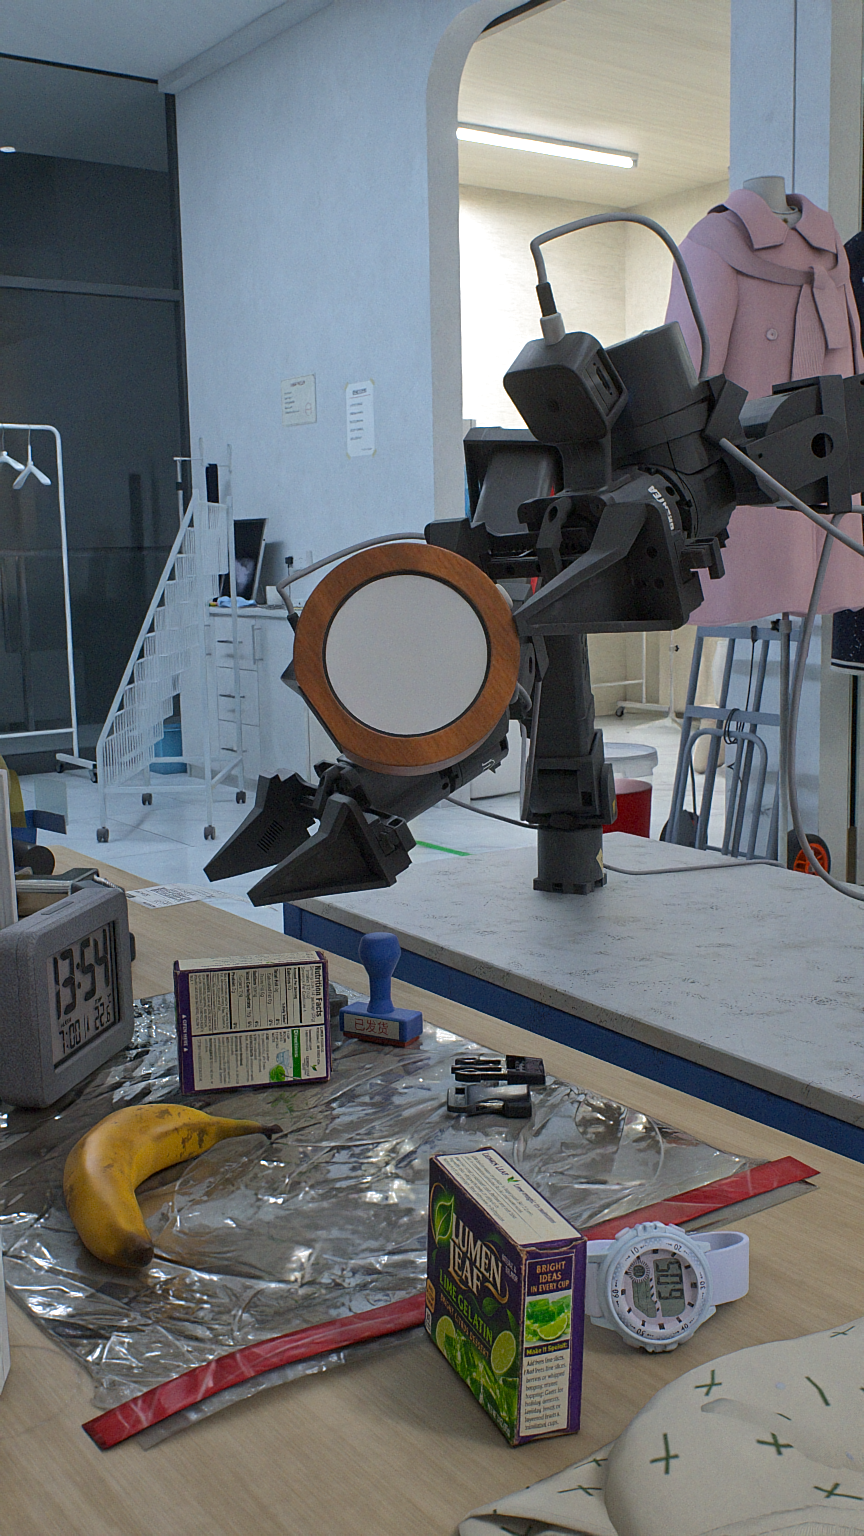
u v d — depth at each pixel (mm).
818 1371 515
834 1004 1039
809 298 3633
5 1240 681
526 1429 515
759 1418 488
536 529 758
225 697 6614
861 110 4246
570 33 5801
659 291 8714
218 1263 653
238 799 6263
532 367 715
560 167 7877
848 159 4237
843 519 3761
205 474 7175
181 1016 845
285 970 856
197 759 6274
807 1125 899
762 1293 619
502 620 662
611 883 1420
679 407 763
